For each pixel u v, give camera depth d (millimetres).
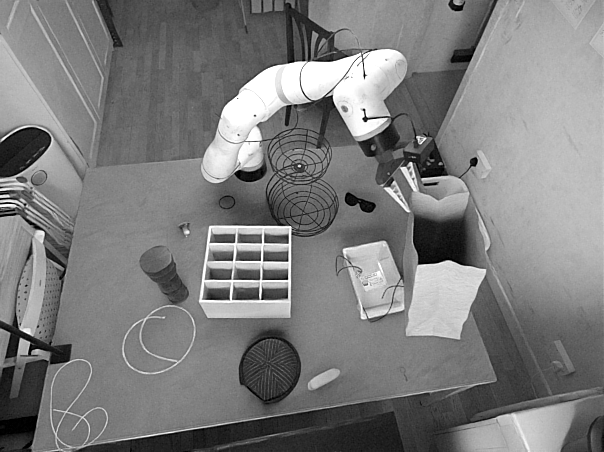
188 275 1532
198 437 1918
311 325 1445
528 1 1831
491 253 2376
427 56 3368
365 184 1805
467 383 1358
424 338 1436
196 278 1526
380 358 1391
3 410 1948
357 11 2806
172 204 1706
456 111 2568
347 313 1475
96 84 2918
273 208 1667
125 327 1415
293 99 1207
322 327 1443
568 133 1697
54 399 1282
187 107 3139
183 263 1558
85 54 2778
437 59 3413
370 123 923
